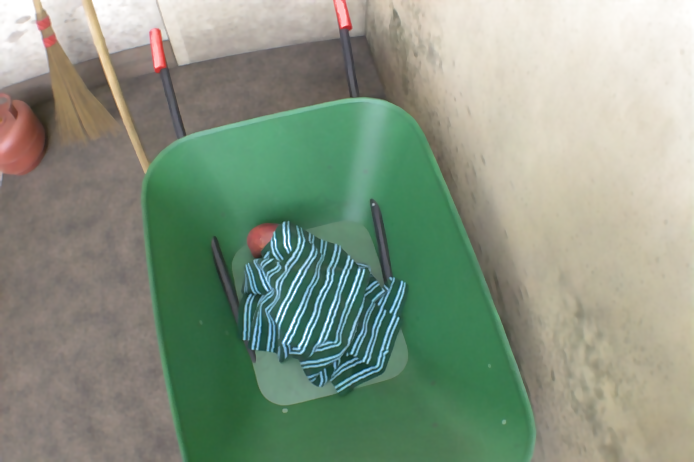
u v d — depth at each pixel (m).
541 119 0.734
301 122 1.053
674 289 0.478
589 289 0.675
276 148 1.071
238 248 1.154
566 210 0.711
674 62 0.411
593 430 0.687
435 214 0.987
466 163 1.114
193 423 0.782
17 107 1.474
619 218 0.575
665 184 0.472
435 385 0.974
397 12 1.405
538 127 0.749
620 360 0.604
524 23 0.708
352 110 1.066
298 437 0.921
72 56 1.621
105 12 1.494
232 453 0.836
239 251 1.153
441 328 0.983
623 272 0.582
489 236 1.053
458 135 1.129
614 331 0.616
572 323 0.738
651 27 0.430
